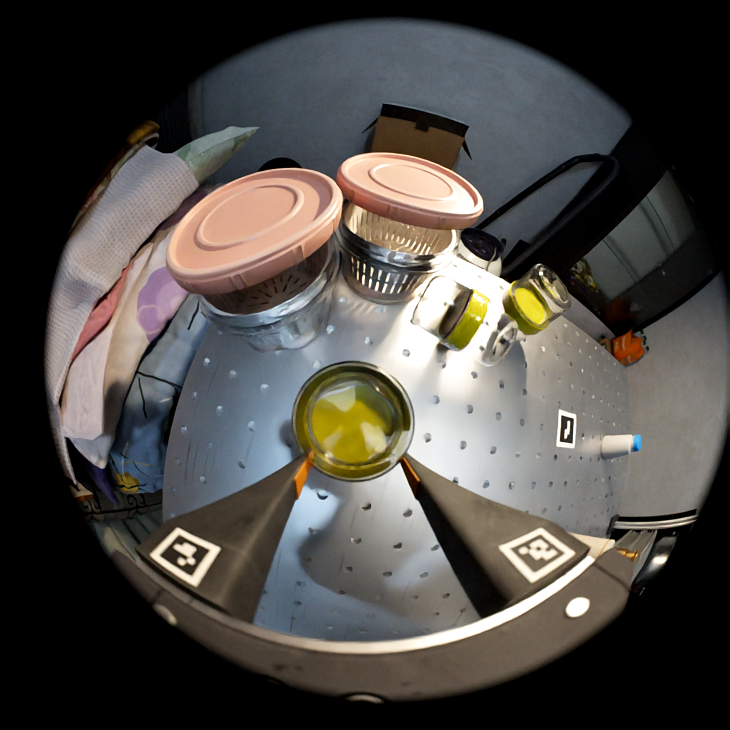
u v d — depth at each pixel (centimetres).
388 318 29.8
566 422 30.9
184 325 39.0
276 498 6.7
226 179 72.5
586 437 31.1
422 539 20.8
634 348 76.6
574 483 27.1
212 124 30.4
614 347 94.4
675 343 45.7
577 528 23.7
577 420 31.7
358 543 19.4
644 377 72.9
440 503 7.3
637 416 72.1
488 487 24.6
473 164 73.2
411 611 15.6
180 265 9.5
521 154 58.4
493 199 91.1
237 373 23.1
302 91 32.8
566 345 37.3
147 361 28.5
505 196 86.8
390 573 18.6
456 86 31.4
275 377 24.1
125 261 16.4
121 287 16.0
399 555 19.5
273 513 5.8
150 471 24.5
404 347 28.8
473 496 7.6
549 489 25.9
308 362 25.6
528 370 32.3
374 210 15.5
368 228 30.1
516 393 30.3
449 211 15.3
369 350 27.7
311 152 70.5
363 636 12.0
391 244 32.9
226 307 20.5
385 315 29.8
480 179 80.9
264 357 24.5
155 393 30.0
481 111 42.1
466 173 79.4
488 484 25.0
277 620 10.5
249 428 21.7
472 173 78.6
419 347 29.3
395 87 36.3
